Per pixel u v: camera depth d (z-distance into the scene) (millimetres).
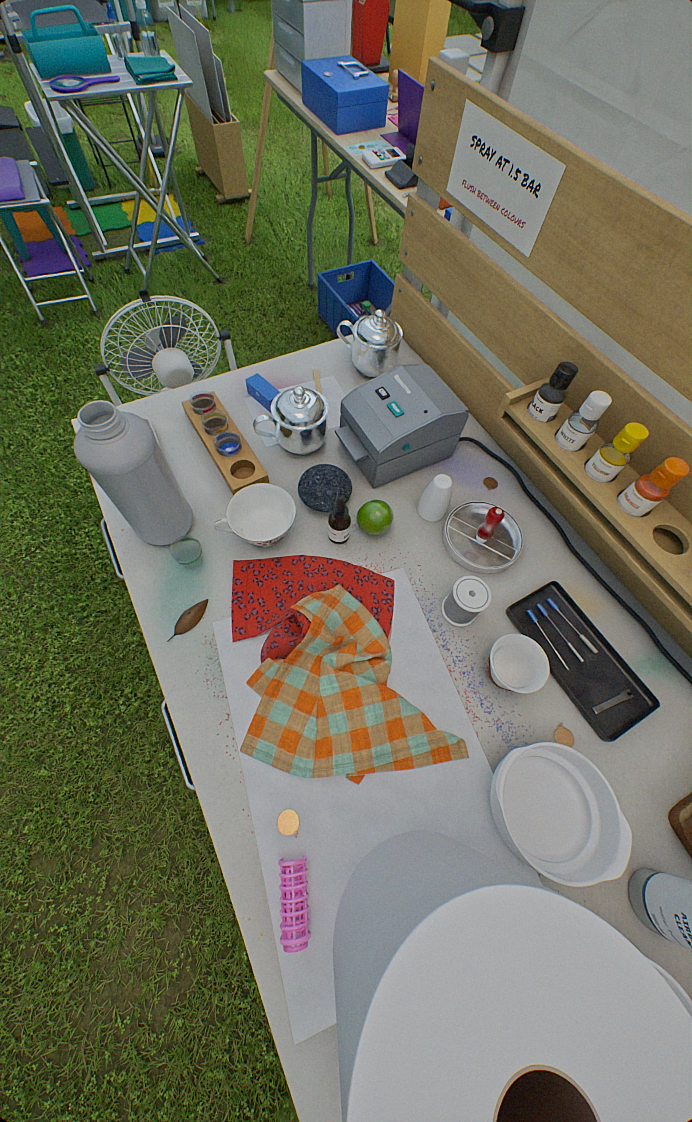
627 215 439
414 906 261
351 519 660
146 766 1139
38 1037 918
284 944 405
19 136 2202
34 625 1299
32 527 1476
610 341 711
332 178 1837
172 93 3167
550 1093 251
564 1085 237
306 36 1343
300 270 2247
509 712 538
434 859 330
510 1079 213
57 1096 873
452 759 507
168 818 1097
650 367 475
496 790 443
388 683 546
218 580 601
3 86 3098
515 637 526
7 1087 882
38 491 1530
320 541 639
